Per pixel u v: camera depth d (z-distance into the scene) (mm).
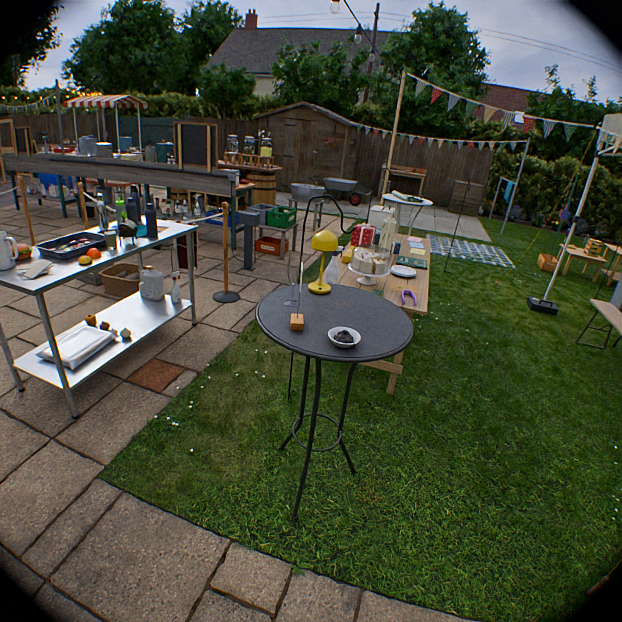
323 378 2553
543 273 5467
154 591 1246
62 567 1248
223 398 2289
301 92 12917
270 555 1448
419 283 2427
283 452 1953
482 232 7722
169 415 2105
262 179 6130
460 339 3273
